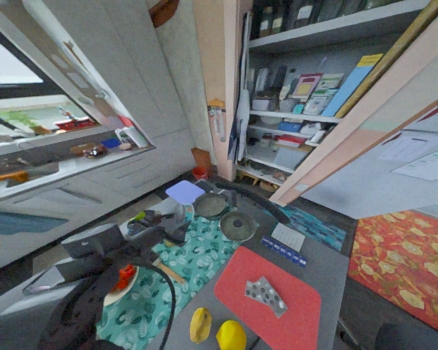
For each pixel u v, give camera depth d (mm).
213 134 1303
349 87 566
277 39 608
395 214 1351
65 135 1107
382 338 367
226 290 330
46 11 578
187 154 1775
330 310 340
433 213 1342
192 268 435
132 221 488
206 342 310
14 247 1005
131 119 1096
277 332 271
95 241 165
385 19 467
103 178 1147
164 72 985
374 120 511
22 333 97
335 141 642
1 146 917
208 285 397
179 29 721
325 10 723
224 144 1315
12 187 842
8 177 936
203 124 1274
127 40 757
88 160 1108
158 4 687
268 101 982
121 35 731
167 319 344
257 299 312
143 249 221
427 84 384
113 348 129
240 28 564
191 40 721
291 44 736
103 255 170
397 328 362
